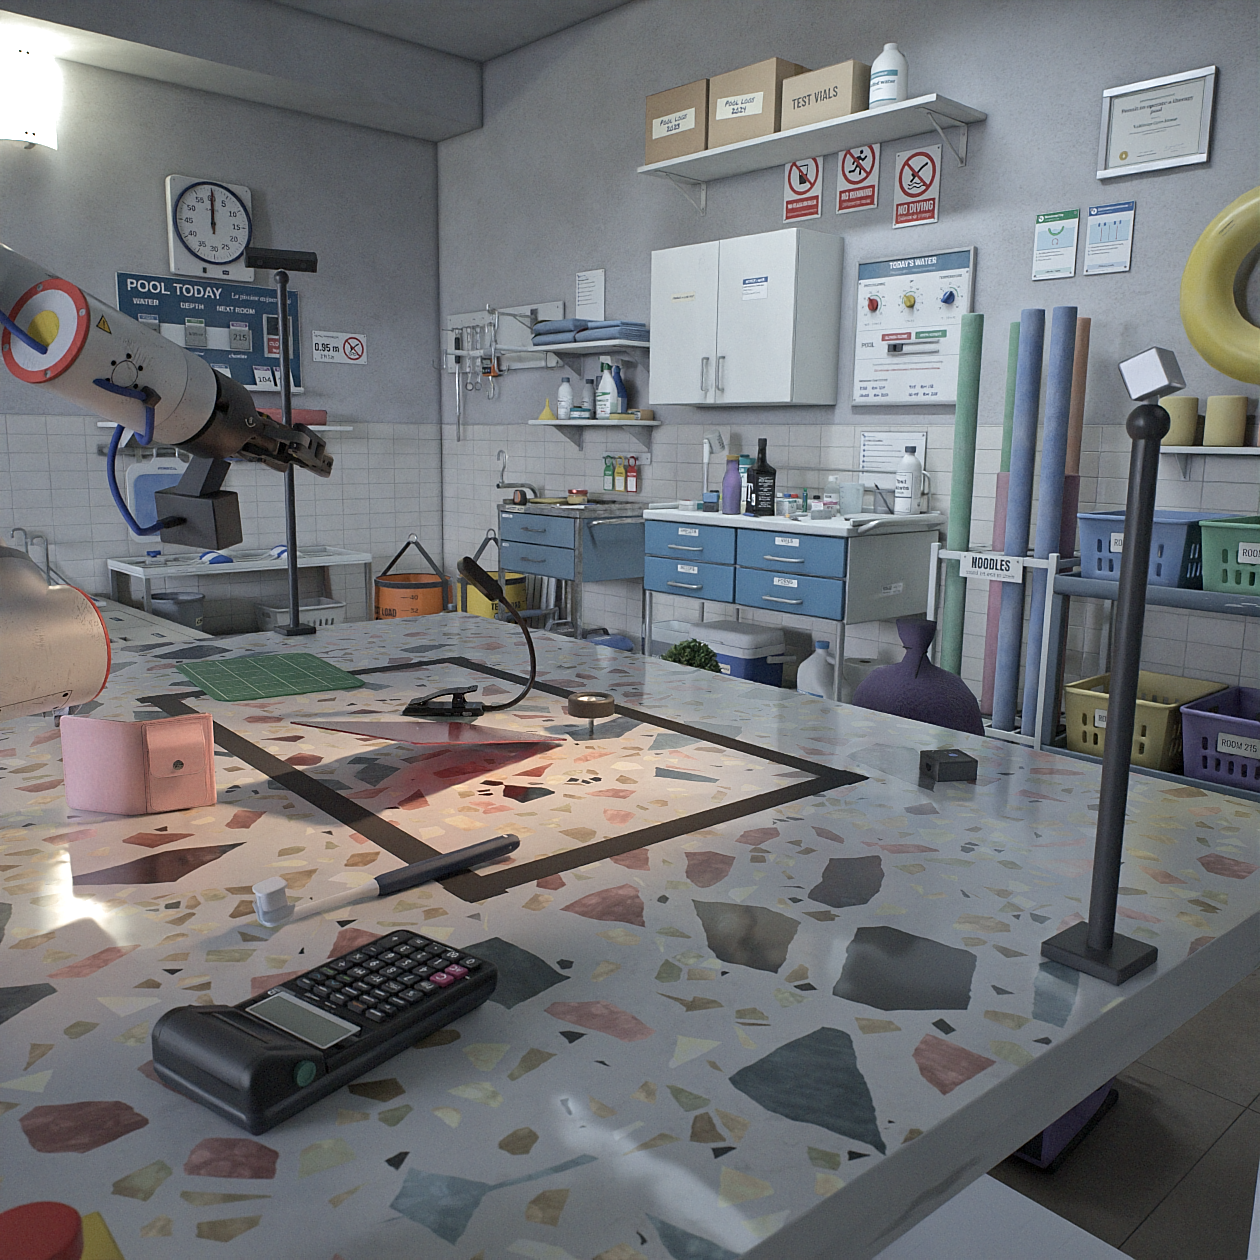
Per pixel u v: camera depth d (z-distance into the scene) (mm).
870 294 3935
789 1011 726
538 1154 577
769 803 1140
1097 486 3418
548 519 4745
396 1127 598
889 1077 652
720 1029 702
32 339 782
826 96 3683
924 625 2033
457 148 5708
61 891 897
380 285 5726
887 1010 729
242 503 5383
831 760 1299
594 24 4860
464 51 5312
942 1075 655
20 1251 396
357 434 5748
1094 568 2966
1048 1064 687
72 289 789
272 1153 575
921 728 1451
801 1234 537
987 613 3394
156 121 4887
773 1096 631
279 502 5510
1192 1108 1953
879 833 1059
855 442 4066
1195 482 3203
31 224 4612
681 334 4292
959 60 3611
